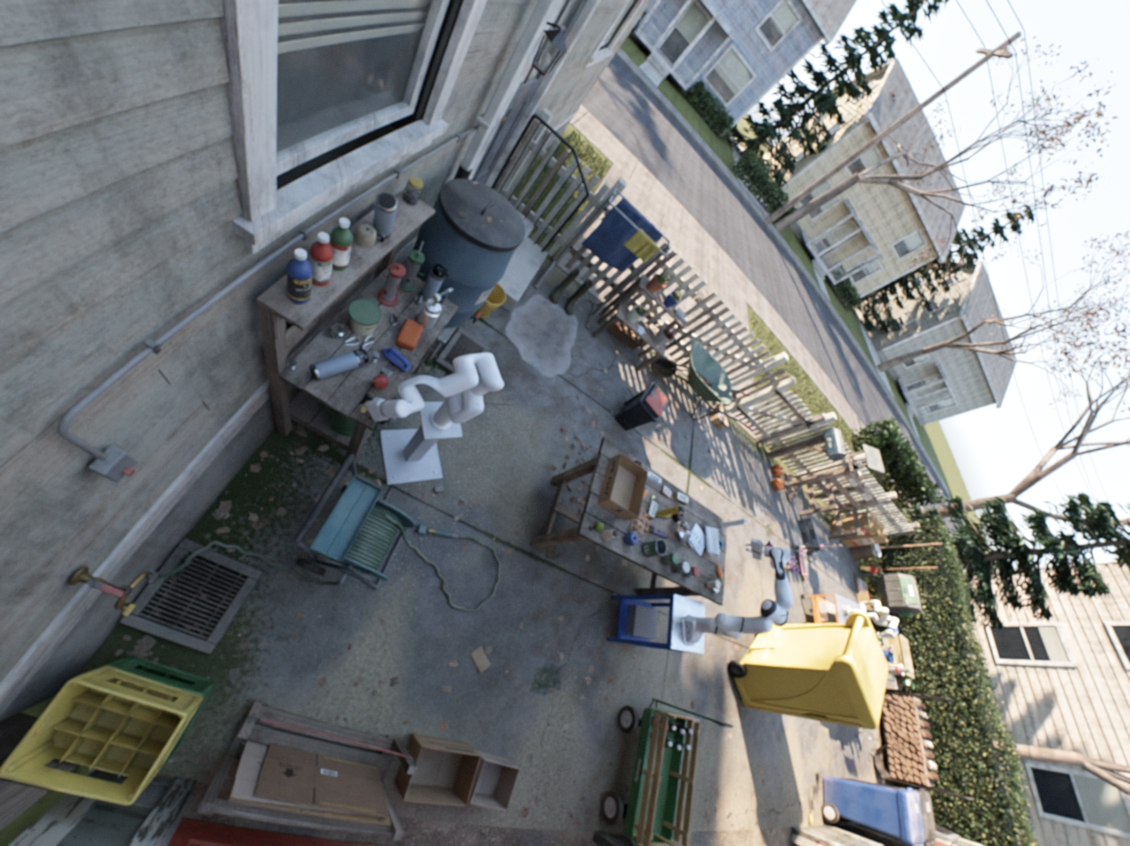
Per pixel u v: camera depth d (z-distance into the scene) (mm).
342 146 1478
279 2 977
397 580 2181
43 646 941
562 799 2228
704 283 3963
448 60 1215
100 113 437
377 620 2033
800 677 3073
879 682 2889
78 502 847
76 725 1034
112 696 1121
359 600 2016
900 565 6654
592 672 2725
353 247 1349
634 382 4359
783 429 5421
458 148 1996
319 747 1610
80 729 1026
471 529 2591
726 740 3266
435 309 1873
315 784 1376
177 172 616
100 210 525
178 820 1152
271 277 1149
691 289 4069
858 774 4480
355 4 844
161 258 695
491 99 1761
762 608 2128
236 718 1502
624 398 4139
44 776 875
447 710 2062
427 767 1879
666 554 2456
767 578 4668
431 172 1894
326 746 1628
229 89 600
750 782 3252
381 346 1785
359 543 1690
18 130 366
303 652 1762
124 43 414
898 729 5042
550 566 2857
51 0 322
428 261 2029
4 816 716
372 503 1668
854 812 3524
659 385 4659
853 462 5095
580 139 6095
